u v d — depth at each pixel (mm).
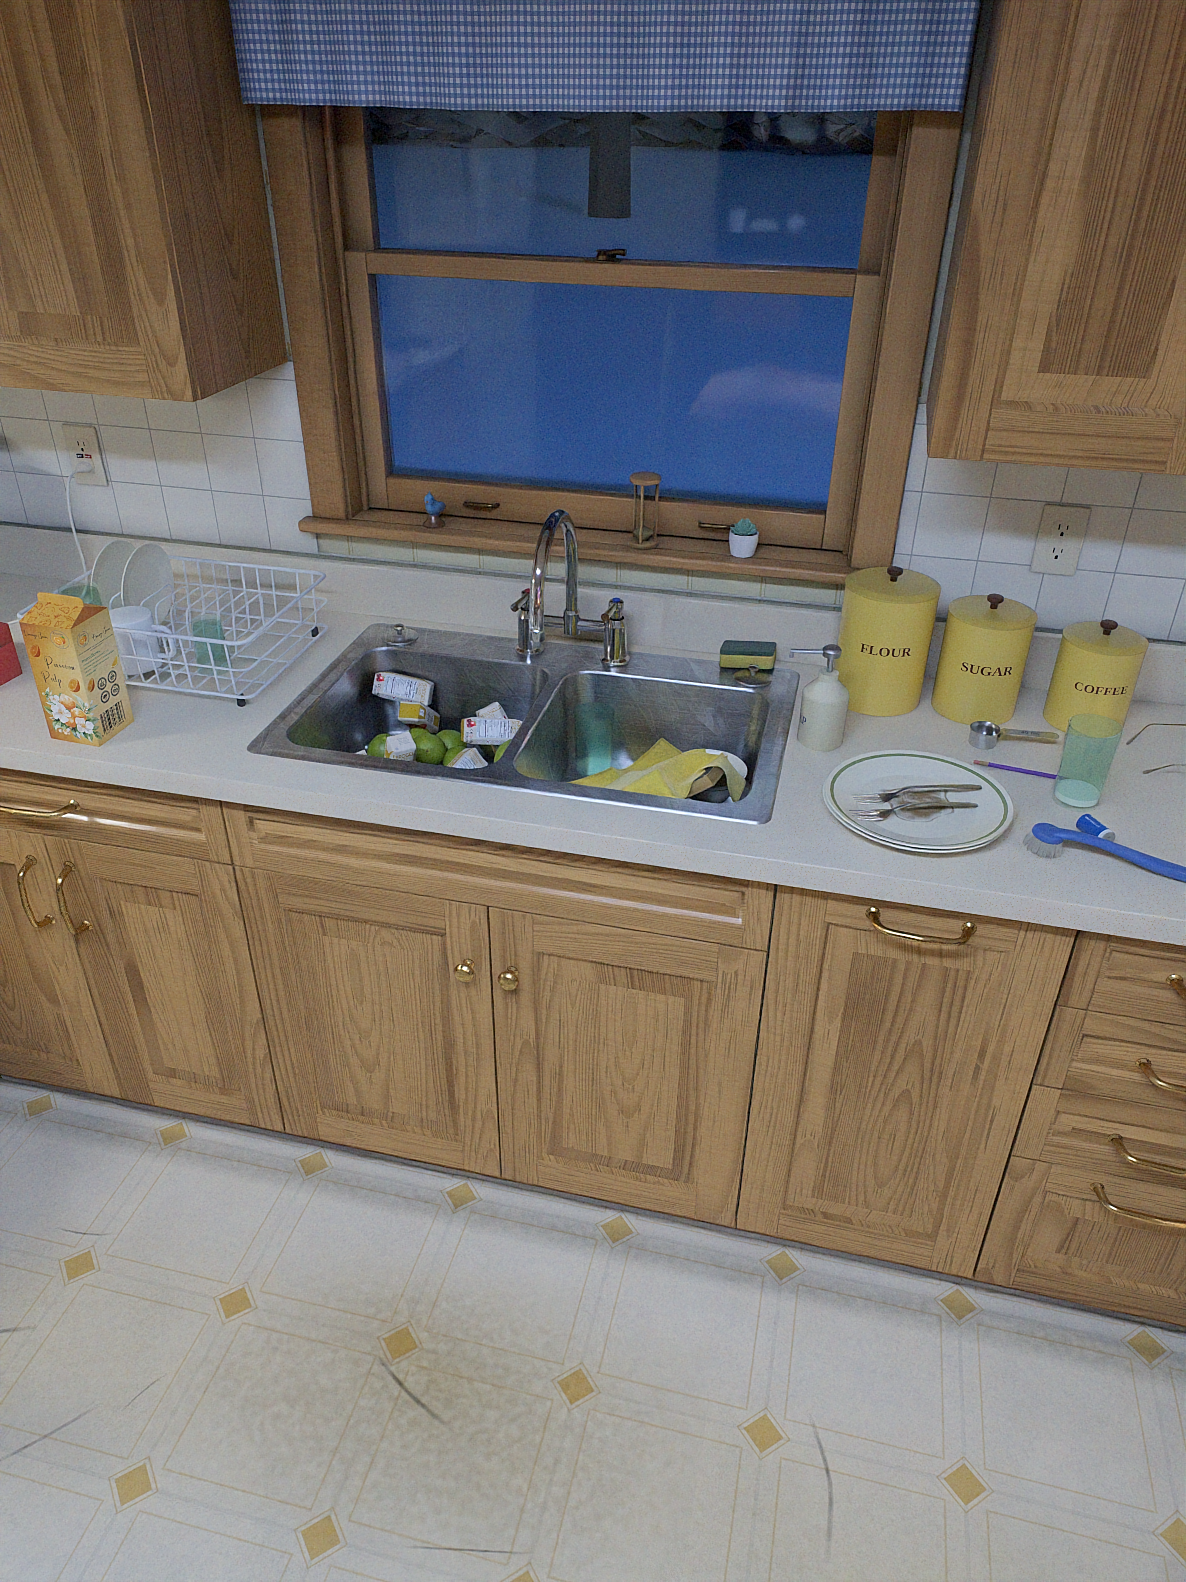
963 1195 1810
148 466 2186
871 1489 1719
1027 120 1318
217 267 1765
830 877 1519
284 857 1782
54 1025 2157
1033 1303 1981
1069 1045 1606
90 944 2003
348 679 2006
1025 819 1616
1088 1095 1645
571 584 1967
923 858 1533
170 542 2272
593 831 1580
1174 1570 1634
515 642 2100
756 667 1961
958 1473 1740
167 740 1784
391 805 1636
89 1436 1776
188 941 1941
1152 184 1322
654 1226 2104
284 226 1880
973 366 1464
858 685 1858
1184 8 1236
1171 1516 1695
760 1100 1809
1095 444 1478
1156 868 1489
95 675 1726
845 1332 1931
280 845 1781
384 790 1665
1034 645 1921
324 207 1889
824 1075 1753
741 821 1603
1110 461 1485
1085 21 1266
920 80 1522
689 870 1569
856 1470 1742
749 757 1995
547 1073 1906
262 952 1908
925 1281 2014
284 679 1967
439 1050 1937
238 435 2106
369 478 2165
